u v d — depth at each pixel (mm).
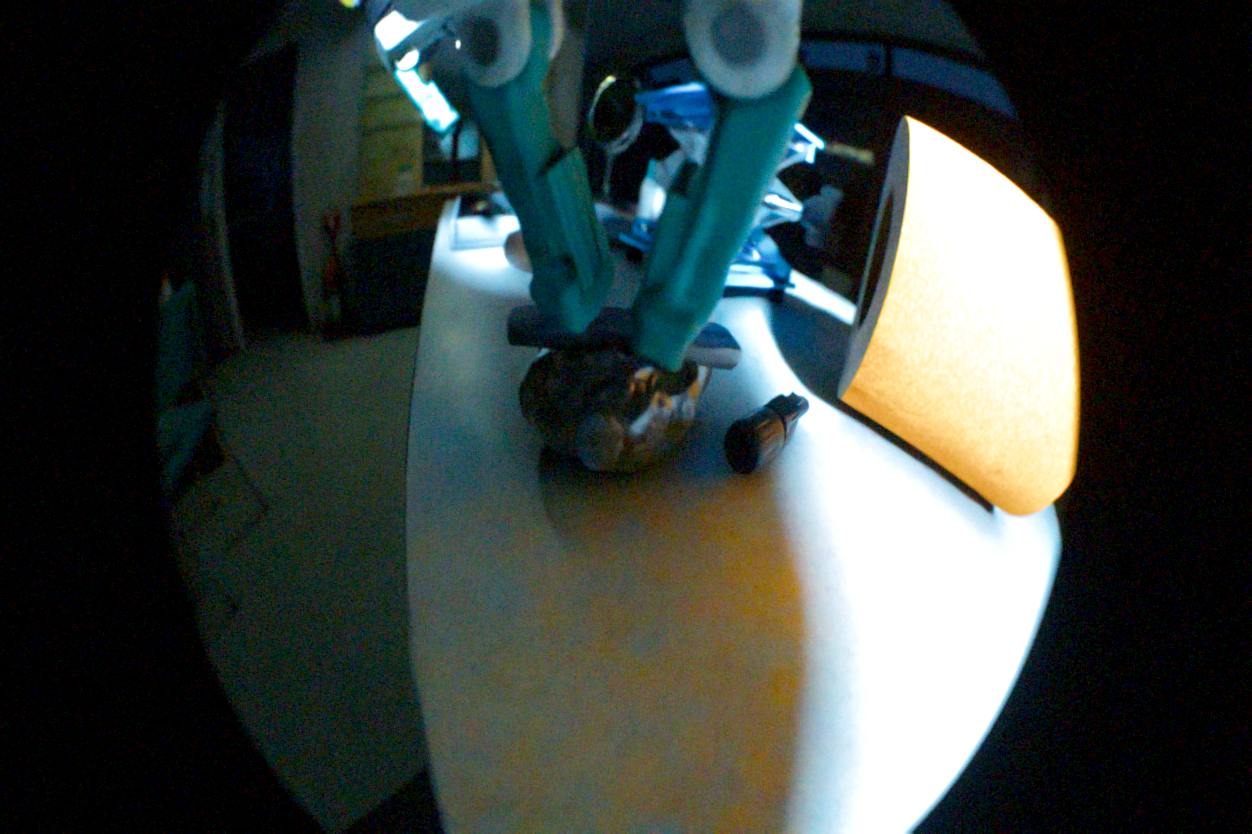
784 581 87
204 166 724
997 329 69
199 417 460
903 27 810
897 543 97
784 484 121
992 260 66
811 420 161
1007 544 85
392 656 652
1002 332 67
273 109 1838
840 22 1177
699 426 144
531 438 125
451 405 132
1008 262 60
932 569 85
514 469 111
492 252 338
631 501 108
